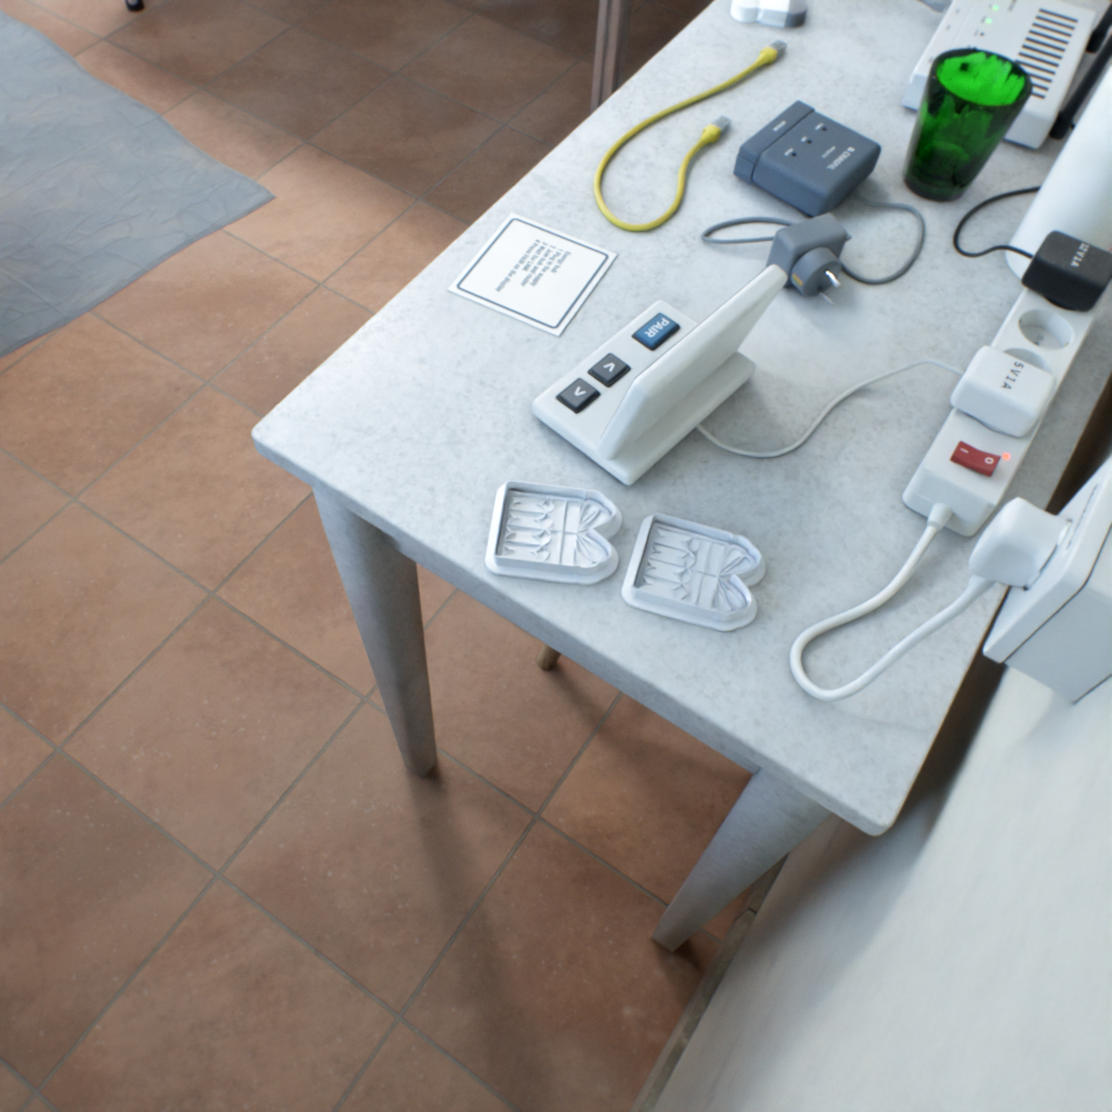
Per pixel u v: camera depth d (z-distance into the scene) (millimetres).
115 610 1450
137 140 2003
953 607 520
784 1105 546
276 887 1255
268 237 1874
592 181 841
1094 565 408
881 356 749
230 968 1204
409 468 676
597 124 882
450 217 1924
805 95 917
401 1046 1167
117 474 1576
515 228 804
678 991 1211
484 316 754
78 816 1292
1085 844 355
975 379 643
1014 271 801
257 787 1322
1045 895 363
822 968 655
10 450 1592
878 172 863
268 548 1516
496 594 637
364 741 1361
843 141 830
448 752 1358
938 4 968
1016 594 474
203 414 1646
